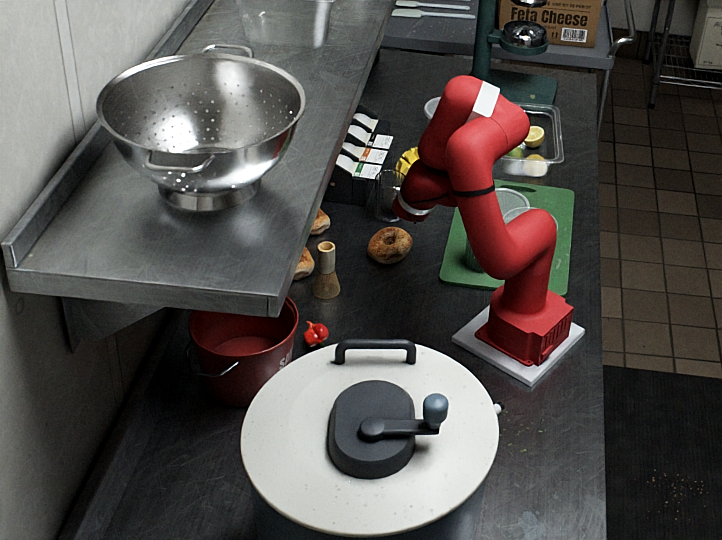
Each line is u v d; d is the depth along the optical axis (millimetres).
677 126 4502
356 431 1320
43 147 1205
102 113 1196
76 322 1331
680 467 2884
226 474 1604
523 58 3038
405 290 2021
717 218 3950
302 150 1400
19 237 1132
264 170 1237
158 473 1589
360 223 2180
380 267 2069
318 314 1932
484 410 1427
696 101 4718
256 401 1389
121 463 1522
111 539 1484
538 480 1675
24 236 1144
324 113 1486
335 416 1337
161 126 1319
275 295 1153
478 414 1417
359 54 1649
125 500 1541
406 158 2360
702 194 4077
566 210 2302
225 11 1712
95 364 1444
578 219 2298
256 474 1290
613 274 3575
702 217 3942
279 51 1623
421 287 2035
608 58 3048
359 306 1965
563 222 2262
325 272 1947
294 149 1399
